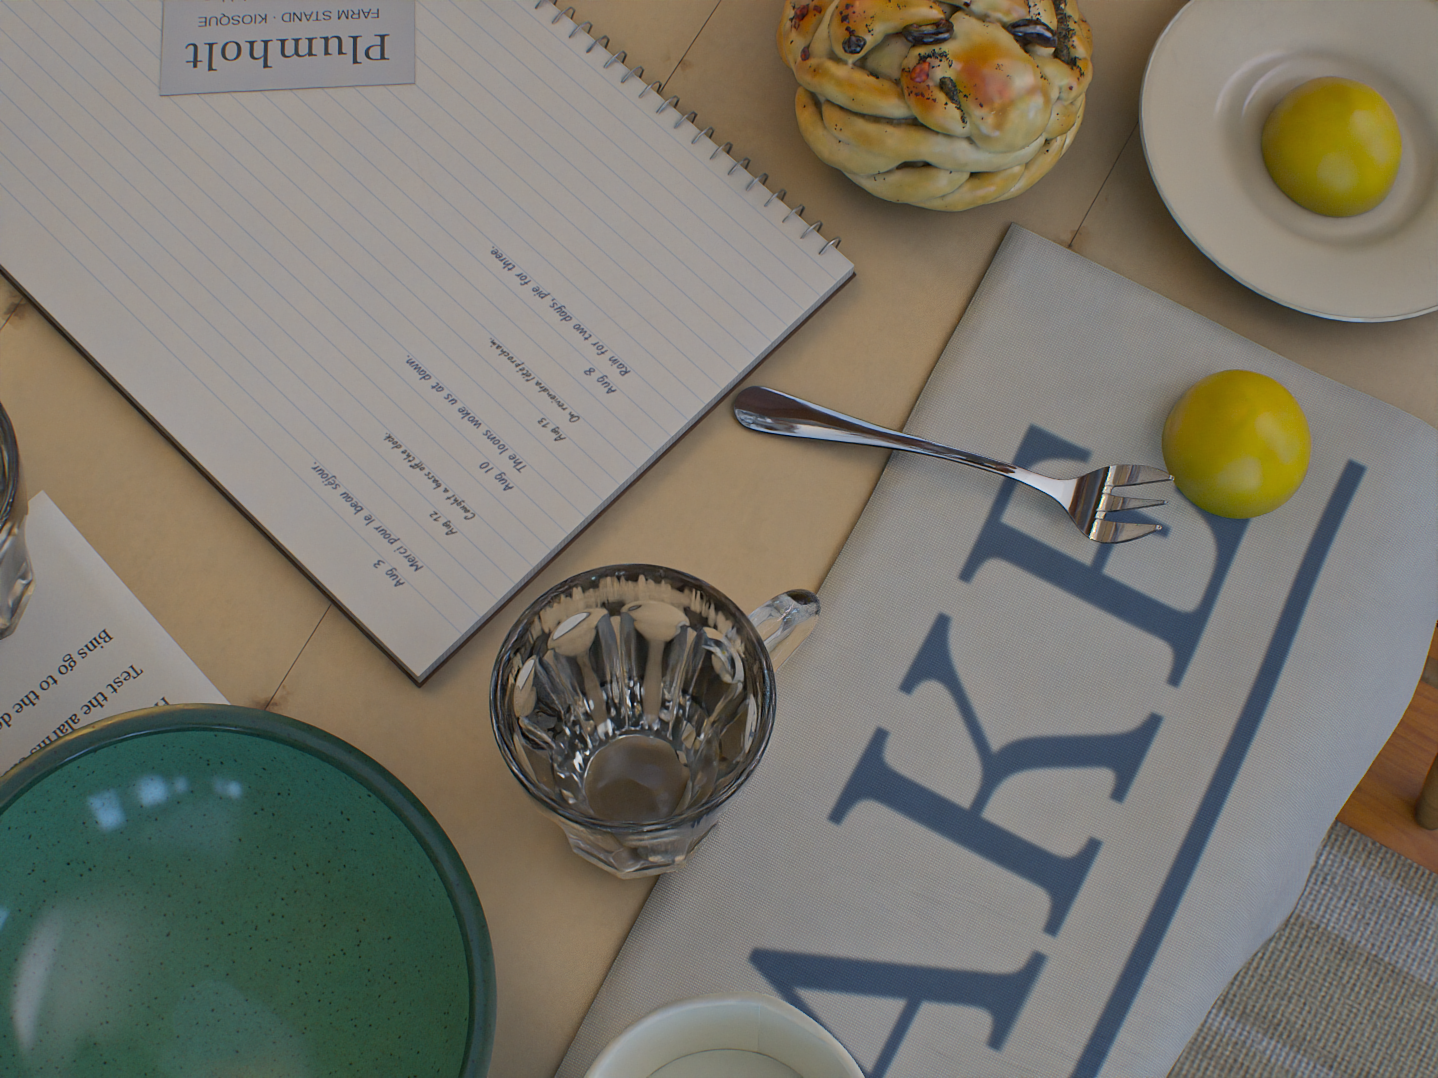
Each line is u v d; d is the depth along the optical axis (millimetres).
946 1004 833
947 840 850
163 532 874
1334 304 898
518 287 898
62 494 877
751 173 926
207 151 910
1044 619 875
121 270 895
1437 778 1730
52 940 810
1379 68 941
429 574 864
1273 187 928
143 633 863
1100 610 877
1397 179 931
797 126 933
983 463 878
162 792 815
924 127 881
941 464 890
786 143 930
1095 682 869
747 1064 814
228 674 860
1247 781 852
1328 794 868
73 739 798
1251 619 874
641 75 933
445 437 880
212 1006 820
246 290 894
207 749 808
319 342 889
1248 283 897
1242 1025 1736
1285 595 876
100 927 818
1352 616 873
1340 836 1781
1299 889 912
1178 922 838
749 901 840
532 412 884
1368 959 1754
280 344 888
